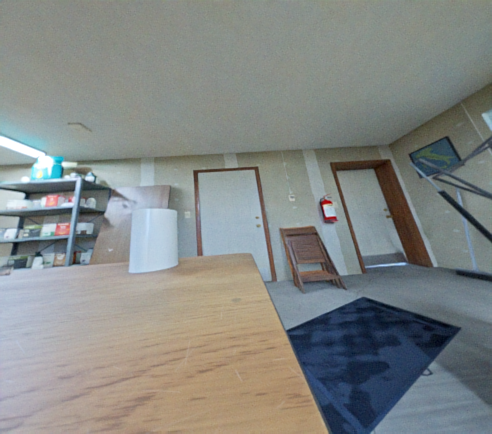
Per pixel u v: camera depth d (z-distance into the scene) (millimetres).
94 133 1642
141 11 793
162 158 2196
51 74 1051
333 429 456
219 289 177
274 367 71
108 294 189
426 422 457
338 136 2036
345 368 648
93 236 1894
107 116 1435
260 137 1931
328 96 1398
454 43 1047
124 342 97
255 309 125
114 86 1164
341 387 573
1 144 1704
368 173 2472
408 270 1856
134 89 1198
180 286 199
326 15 860
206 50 981
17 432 53
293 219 2023
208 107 1419
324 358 705
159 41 919
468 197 1603
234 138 1911
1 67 989
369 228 2246
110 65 1024
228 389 63
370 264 2119
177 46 949
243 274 234
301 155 2269
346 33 948
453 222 1739
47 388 69
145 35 887
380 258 2142
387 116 1721
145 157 2193
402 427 450
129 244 1654
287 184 2146
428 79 1303
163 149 2032
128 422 54
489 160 1443
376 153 2311
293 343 812
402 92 1415
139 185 2085
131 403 60
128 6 773
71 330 115
